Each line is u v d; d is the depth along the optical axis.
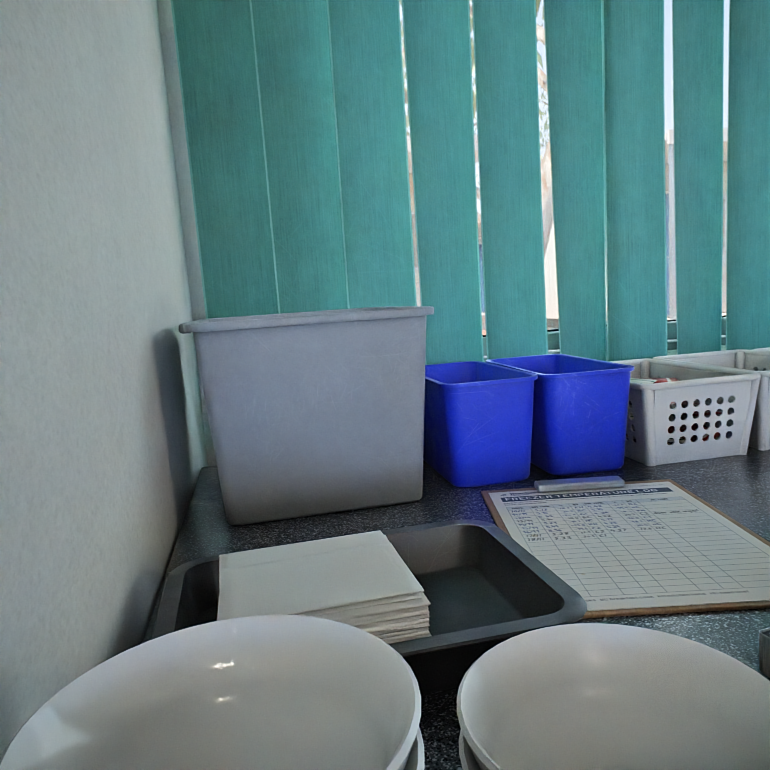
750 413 0.874
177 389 0.854
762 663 0.403
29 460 0.307
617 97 1.154
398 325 0.729
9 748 0.207
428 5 1.078
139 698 0.256
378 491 0.760
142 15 0.873
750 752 0.270
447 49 1.100
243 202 1.064
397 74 1.094
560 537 0.628
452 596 0.523
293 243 1.076
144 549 0.551
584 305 1.203
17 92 0.342
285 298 1.077
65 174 0.417
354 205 1.085
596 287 1.213
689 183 1.201
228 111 1.042
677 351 1.218
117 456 0.484
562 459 0.833
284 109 1.051
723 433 0.874
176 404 0.831
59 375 0.364
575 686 0.319
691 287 1.228
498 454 0.813
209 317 1.057
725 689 0.289
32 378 0.321
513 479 0.824
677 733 0.297
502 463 0.817
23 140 0.343
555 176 1.138
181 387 0.898
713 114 1.209
